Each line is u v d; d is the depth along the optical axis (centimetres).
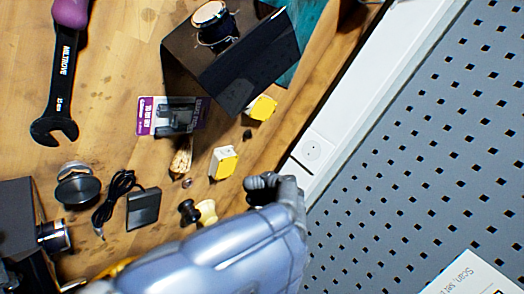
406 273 45.9
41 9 24.9
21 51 25.8
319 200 58.6
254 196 21.6
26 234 26.9
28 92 28.3
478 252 39.8
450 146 43.5
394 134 49.6
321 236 57.4
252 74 29.4
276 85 56.8
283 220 13.0
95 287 9.4
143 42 33.1
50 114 30.3
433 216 44.1
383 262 48.6
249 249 11.8
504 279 37.4
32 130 30.3
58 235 32.0
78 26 25.4
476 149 41.2
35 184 35.1
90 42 29.3
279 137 67.2
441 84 45.3
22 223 27.7
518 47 39.0
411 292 45.1
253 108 51.4
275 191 18.1
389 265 47.9
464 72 43.3
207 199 67.2
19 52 25.7
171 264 10.2
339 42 58.5
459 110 44.4
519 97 38.5
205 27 27.5
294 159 59.9
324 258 56.4
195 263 10.5
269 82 32.1
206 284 10.4
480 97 41.5
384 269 48.3
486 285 38.7
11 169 31.9
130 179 45.2
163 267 10.1
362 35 56.6
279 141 67.1
